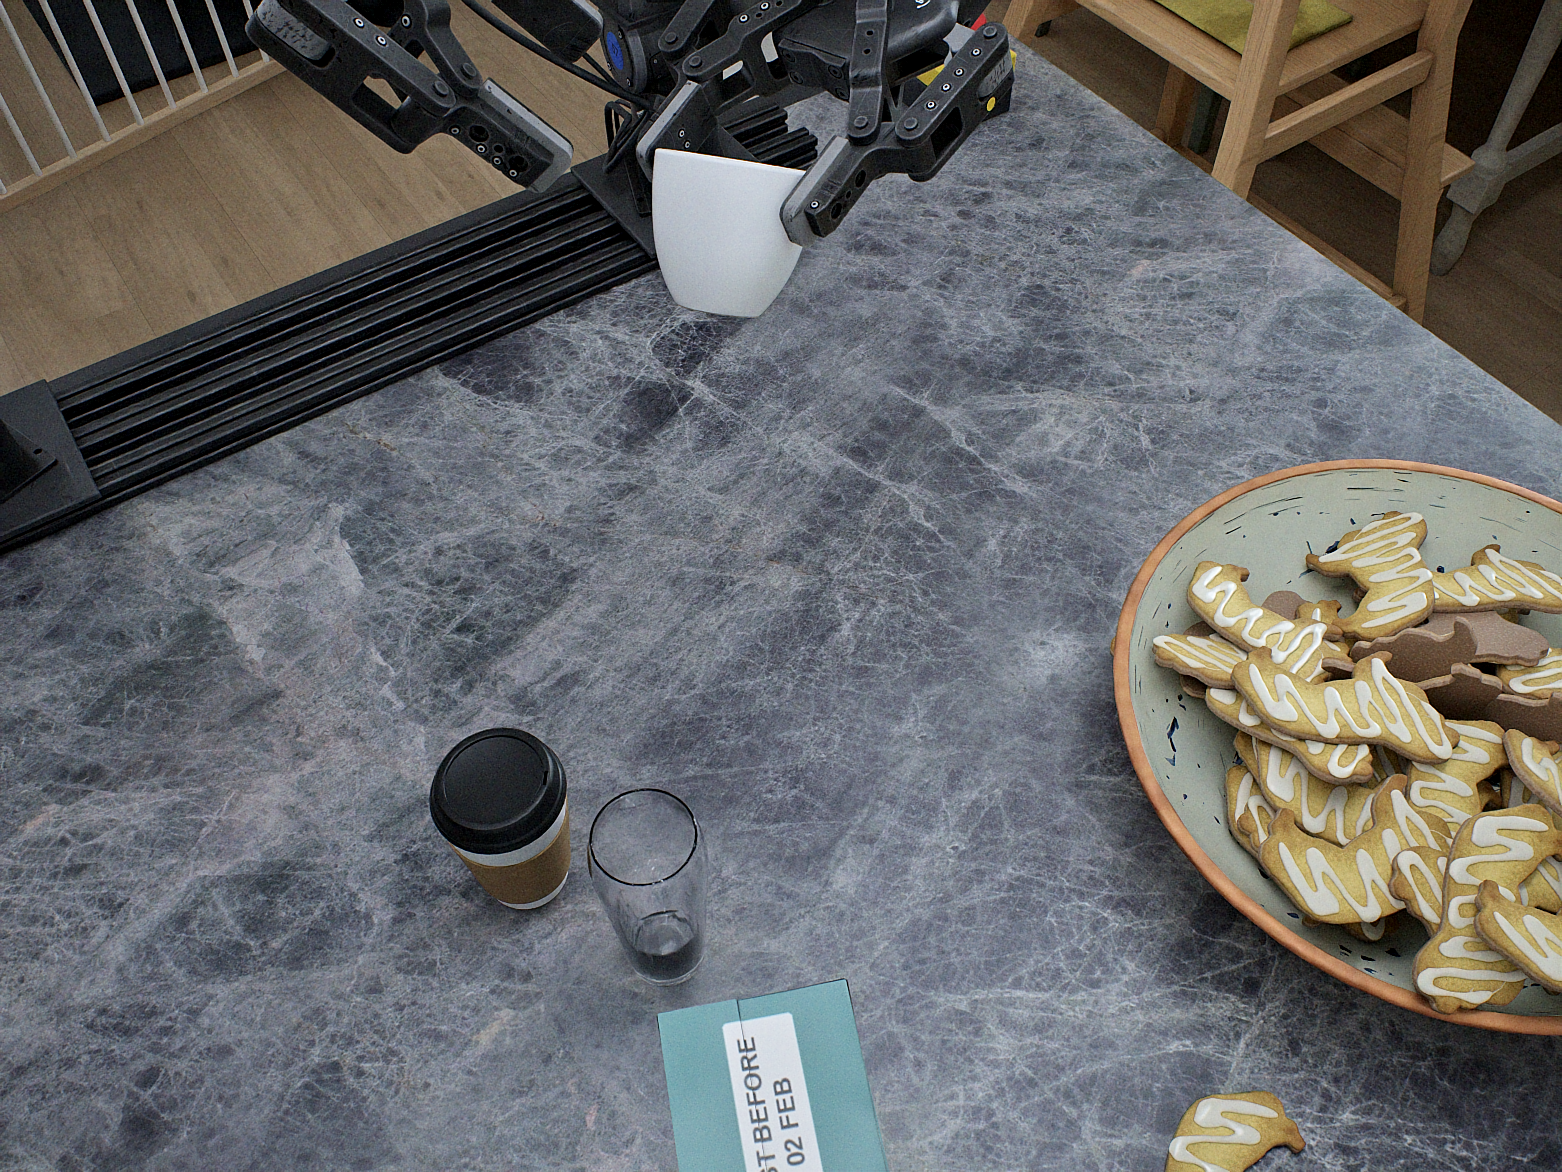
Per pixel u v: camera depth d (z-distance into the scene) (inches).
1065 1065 26.51
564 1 19.84
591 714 31.54
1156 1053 26.61
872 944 28.07
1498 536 31.86
